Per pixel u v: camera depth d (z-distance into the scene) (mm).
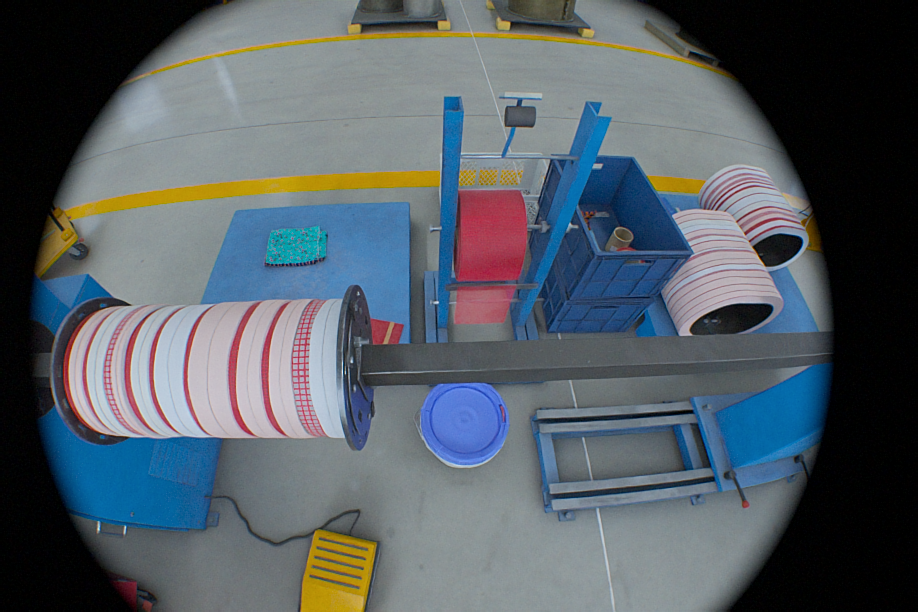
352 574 1064
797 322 1536
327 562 1079
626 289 1374
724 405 1341
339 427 460
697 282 1285
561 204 1031
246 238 1784
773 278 1678
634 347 519
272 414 444
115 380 419
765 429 1064
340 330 418
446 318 1545
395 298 1589
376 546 1204
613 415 1370
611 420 1348
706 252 1298
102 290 882
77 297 792
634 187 1474
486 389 1236
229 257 1719
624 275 1292
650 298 1422
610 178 1558
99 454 786
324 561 1080
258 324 449
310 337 439
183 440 1151
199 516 1197
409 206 1910
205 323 449
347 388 429
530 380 539
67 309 708
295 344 435
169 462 1068
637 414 1434
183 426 456
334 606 1047
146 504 939
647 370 523
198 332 440
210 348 430
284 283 1633
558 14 3632
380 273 1662
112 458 831
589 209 1678
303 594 1055
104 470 796
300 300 496
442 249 1168
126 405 429
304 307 472
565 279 1447
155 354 427
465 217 1029
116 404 428
